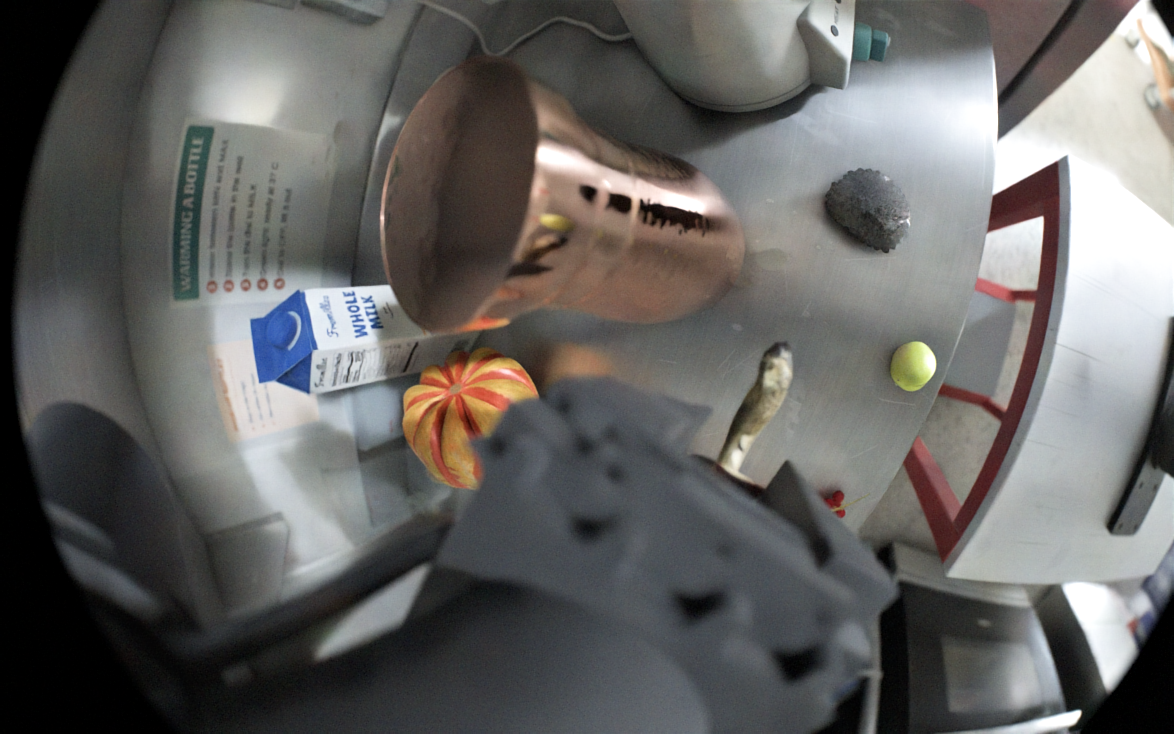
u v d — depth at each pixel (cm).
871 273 19.0
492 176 7.4
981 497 14.8
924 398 17.5
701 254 15.7
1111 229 6.7
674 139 24.6
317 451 37.1
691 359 25.6
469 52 36.1
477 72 7.6
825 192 19.9
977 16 10.5
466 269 8.0
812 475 21.6
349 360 24.1
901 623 49.6
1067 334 10.1
